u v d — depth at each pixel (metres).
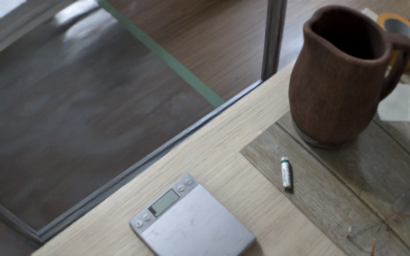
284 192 0.457
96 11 1.890
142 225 0.429
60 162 1.366
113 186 1.068
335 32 0.429
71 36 1.786
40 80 1.625
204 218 0.426
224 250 0.403
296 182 0.464
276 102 0.538
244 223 0.439
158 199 0.446
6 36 0.498
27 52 1.755
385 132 0.497
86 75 1.616
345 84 0.369
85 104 1.520
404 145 0.482
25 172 1.347
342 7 0.393
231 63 1.601
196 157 0.494
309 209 0.442
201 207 0.434
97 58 1.673
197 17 1.793
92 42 1.742
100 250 0.427
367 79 0.357
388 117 0.511
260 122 0.520
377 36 0.385
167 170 0.486
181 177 0.464
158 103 1.499
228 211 0.430
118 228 0.443
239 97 1.216
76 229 0.443
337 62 0.353
